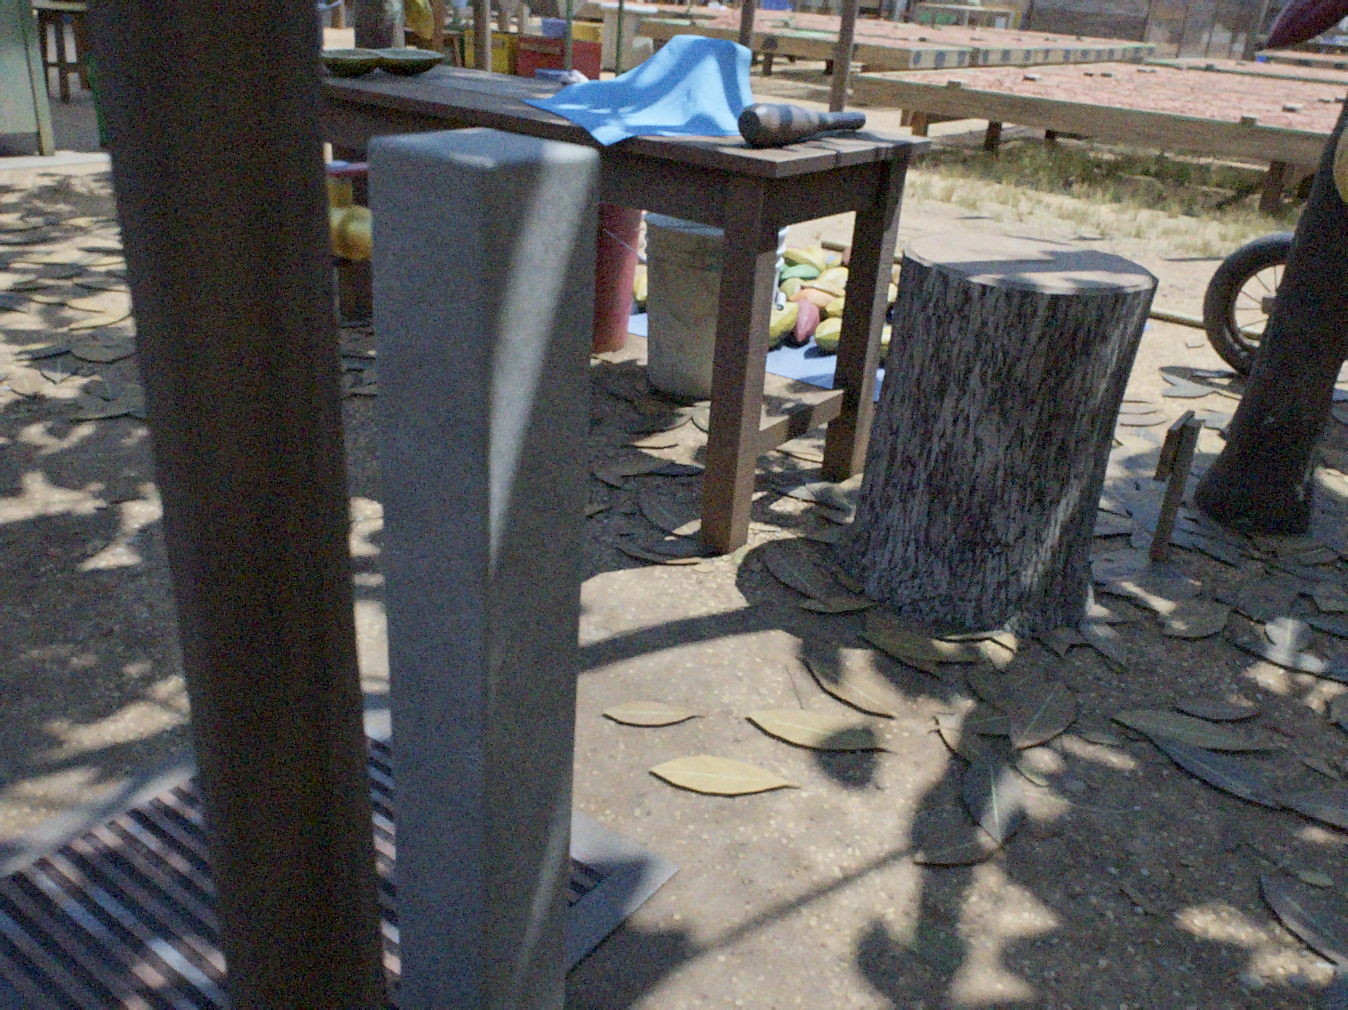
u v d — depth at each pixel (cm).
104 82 41.1
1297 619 177.8
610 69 1016.7
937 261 158.6
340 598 52.1
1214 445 247.2
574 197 68.5
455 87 210.0
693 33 965.9
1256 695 157.4
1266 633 174.1
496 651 75.8
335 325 47.4
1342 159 171.6
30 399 222.4
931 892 118.6
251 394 44.8
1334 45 1722.5
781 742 140.1
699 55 188.6
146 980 100.7
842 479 215.5
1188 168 645.4
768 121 162.1
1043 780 136.9
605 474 208.8
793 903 115.7
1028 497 161.4
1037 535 163.5
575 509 78.2
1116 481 223.9
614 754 135.5
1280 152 513.0
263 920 56.4
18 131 439.8
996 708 149.4
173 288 42.2
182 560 48.9
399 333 70.3
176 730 133.5
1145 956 112.8
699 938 110.6
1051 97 573.4
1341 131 183.8
